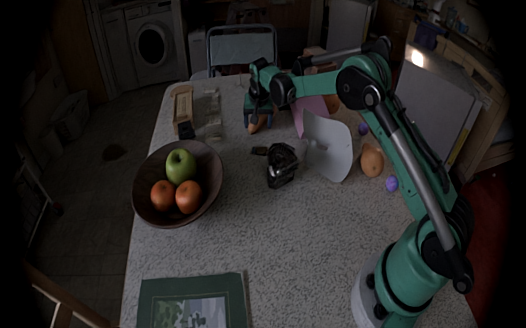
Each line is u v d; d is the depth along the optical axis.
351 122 0.726
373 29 3.105
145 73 2.382
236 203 0.509
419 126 0.992
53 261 1.059
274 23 2.882
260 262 0.422
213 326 0.339
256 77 0.496
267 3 2.699
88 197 1.415
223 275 0.399
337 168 0.567
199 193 0.455
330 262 0.422
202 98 0.798
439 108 0.880
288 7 2.777
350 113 0.762
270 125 0.659
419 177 0.193
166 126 0.690
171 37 2.234
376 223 0.478
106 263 1.118
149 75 2.410
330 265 0.418
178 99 0.712
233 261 0.422
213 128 0.683
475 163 1.091
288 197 0.524
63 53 1.771
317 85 0.373
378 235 0.458
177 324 0.335
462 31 1.498
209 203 0.428
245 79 0.895
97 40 1.868
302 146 0.638
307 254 0.434
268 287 0.391
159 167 0.516
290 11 2.815
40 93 1.543
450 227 0.191
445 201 0.202
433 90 0.865
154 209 0.455
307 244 0.448
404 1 2.800
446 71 0.892
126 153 1.728
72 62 1.866
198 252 0.430
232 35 1.202
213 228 0.467
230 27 1.198
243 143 0.640
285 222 0.481
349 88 0.256
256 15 2.772
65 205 1.348
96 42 1.875
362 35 2.100
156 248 0.428
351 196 0.527
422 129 0.987
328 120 0.611
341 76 0.261
